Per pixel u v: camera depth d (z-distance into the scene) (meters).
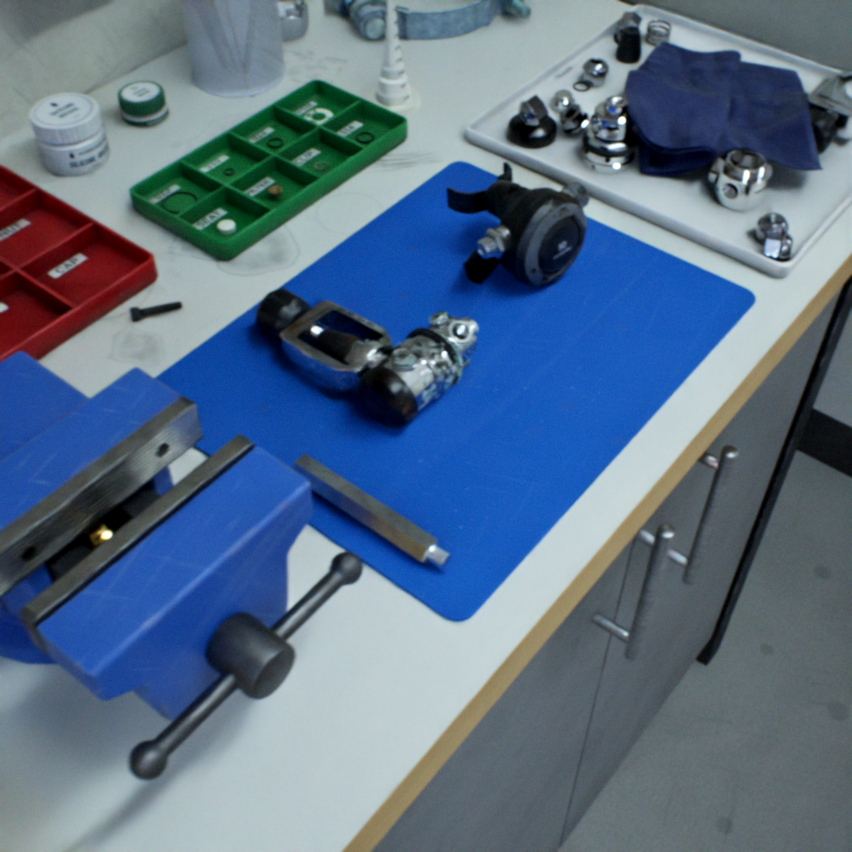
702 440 0.712
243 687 0.481
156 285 0.790
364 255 0.810
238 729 0.552
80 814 0.522
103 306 0.759
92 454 0.509
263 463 0.506
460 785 0.777
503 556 0.622
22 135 0.925
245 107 0.956
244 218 0.839
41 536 0.485
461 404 0.705
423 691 0.567
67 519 0.494
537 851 1.196
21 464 0.505
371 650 0.584
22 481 0.498
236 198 0.843
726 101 0.881
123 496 0.518
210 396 0.709
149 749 0.456
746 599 1.692
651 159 0.883
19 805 0.525
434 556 0.608
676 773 1.498
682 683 1.592
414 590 0.606
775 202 0.855
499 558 0.621
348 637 0.589
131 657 0.446
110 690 0.445
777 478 1.285
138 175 0.885
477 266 0.769
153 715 0.557
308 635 0.590
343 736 0.550
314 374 0.705
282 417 0.697
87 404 0.532
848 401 1.778
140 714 0.558
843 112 0.893
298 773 0.536
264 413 0.699
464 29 1.041
